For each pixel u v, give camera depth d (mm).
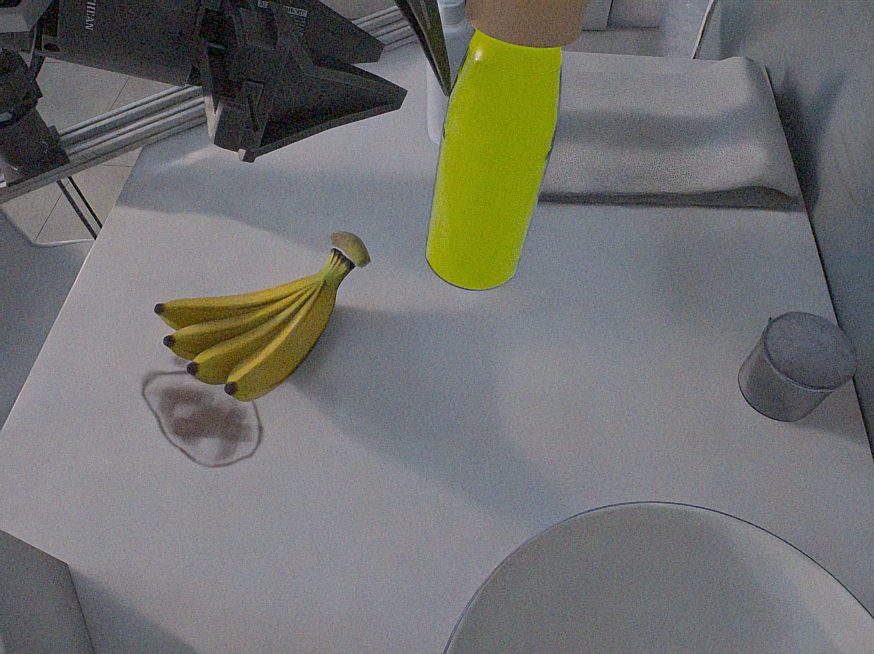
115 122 766
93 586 496
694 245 670
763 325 616
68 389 590
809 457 543
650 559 451
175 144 768
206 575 499
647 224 687
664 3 2061
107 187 1769
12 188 713
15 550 431
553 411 571
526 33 309
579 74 791
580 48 2073
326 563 503
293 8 321
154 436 564
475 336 614
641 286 643
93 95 1990
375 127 777
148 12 253
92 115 1937
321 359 604
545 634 439
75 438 564
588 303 633
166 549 511
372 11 2140
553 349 605
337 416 572
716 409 569
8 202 1746
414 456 550
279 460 550
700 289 640
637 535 445
